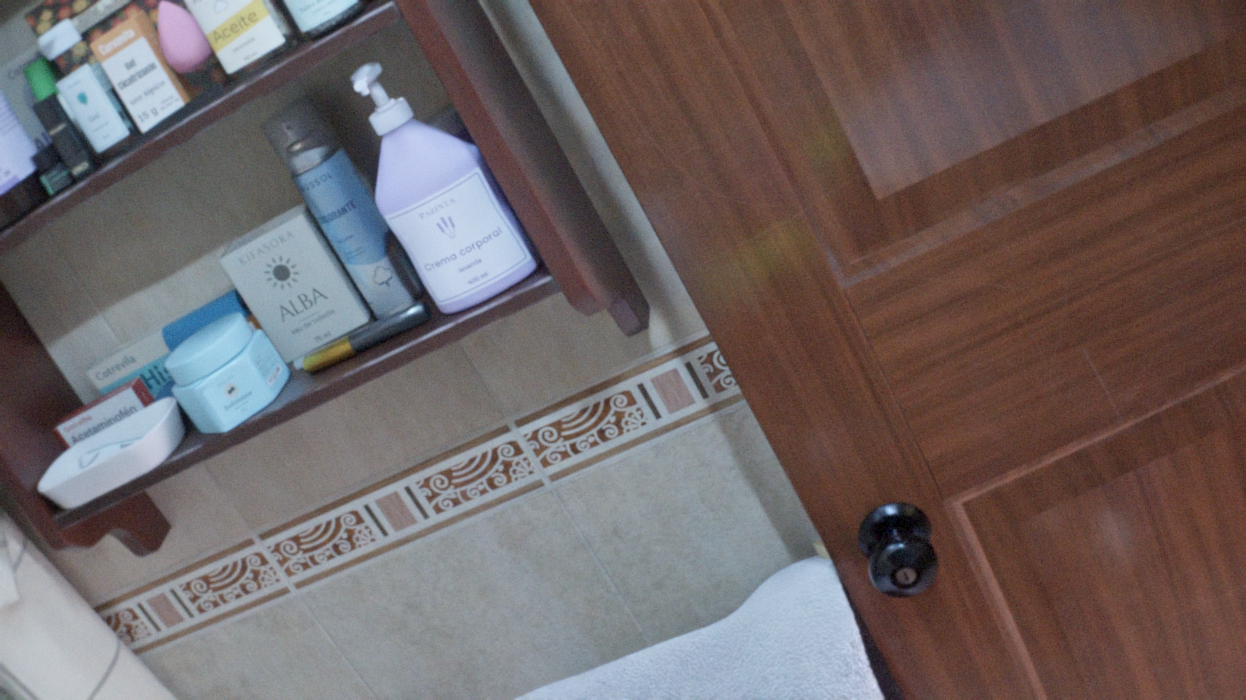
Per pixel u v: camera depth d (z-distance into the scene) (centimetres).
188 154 120.8
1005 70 102.3
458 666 144.3
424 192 106.3
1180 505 118.4
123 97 104.5
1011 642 124.6
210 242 124.4
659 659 125.8
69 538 121.3
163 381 127.4
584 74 102.8
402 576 139.5
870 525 118.1
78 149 105.8
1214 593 122.6
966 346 111.8
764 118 104.3
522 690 145.4
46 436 124.2
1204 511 118.7
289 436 133.0
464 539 137.3
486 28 112.4
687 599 139.5
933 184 106.4
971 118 104.0
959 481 117.2
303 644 144.0
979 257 108.6
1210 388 114.0
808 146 105.7
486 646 143.0
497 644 142.8
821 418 114.7
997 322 110.9
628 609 140.3
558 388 129.6
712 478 133.2
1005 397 113.8
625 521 135.7
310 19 99.9
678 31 101.4
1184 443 115.8
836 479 117.1
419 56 116.5
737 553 136.9
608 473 133.4
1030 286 109.5
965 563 120.7
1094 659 125.7
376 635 143.0
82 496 117.5
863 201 107.2
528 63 116.5
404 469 134.0
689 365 128.2
